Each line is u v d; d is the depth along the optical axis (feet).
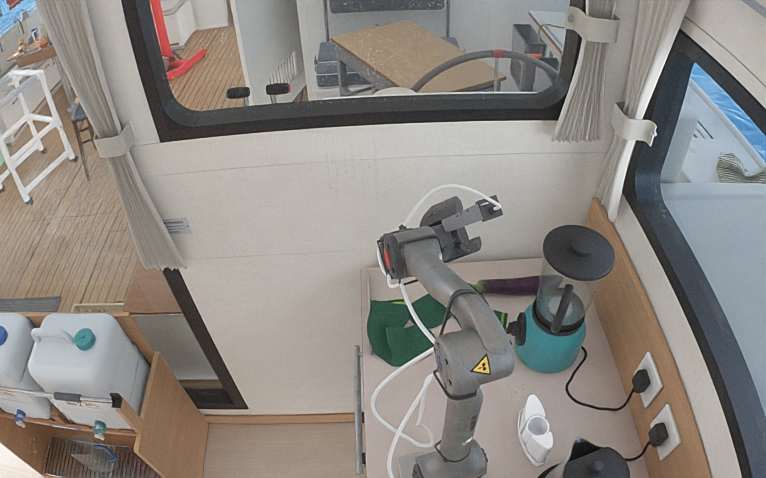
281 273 4.292
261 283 4.369
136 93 2.982
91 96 2.814
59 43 2.519
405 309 3.837
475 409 1.991
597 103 3.148
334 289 4.480
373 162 3.542
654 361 2.879
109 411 4.298
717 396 2.243
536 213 3.977
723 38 1.960
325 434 6.204
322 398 5.889
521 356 3.482
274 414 6.152
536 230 4.113
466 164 3.600
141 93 2.988
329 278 4.373
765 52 1.645
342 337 5.006
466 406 1.948
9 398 4.239
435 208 3.194
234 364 5.278
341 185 3.668
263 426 6.271
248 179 3.569
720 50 2.014
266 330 4.861
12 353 4.013
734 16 1.811
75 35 2.500
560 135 3.315
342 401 5.965
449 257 2.951
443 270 1.980
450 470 2.487
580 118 3.226
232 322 4.745
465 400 1.906
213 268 4.199
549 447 2.787
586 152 3.569
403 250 2.312
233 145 3.353
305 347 5.099
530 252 4.297
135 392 4.581
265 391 5.719
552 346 3.239
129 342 4.603
